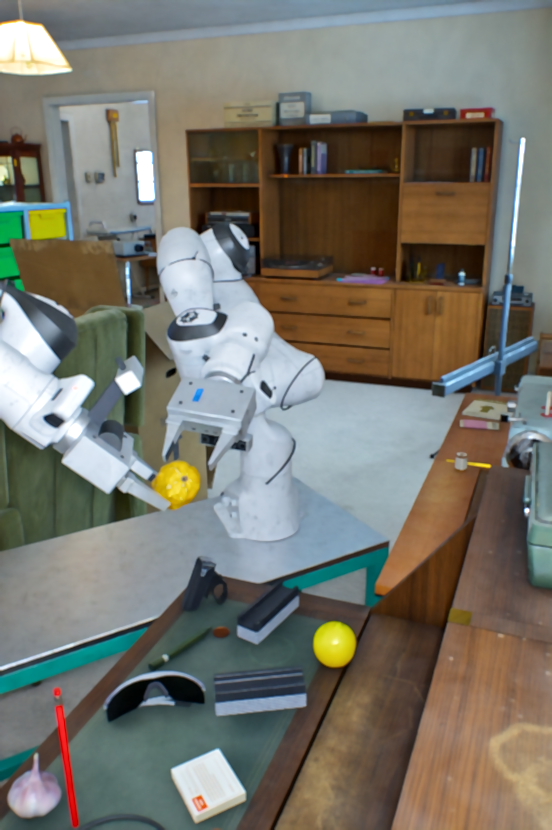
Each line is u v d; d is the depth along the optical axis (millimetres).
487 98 4630
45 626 1211
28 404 884
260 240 5126
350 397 4802
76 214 7775
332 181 5152
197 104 5383
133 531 1531
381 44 4772
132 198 8732
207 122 5396
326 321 5020
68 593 1306
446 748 536
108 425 953
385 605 1171
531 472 864
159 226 5801
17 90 5935
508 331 4737
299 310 5072
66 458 893
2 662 1122
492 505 926
